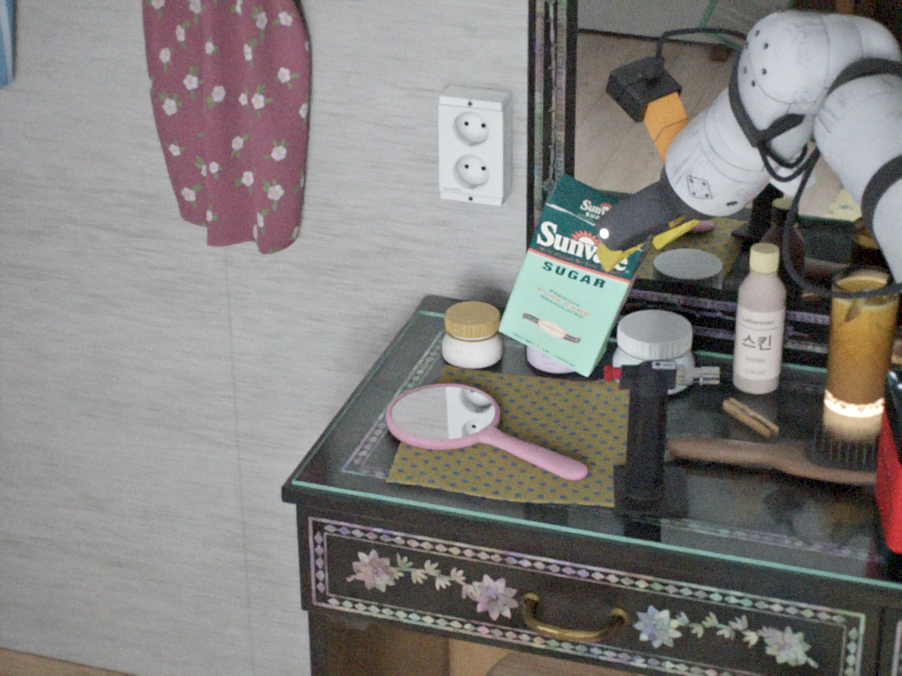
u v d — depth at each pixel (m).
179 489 2.632
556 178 2.206
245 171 2.341
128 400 2.594
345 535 2.026
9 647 2.855
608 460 2.041
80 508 2.700
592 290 1.742
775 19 1.414
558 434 2.086
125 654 2.792
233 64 2.282
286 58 2.260
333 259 2.404
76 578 2.757
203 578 2.687
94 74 2.393
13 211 2.518
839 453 1.988
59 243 2.518
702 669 1.962
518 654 2.248
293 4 2.219
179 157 2.353
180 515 2.651
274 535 2.617
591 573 1.953
